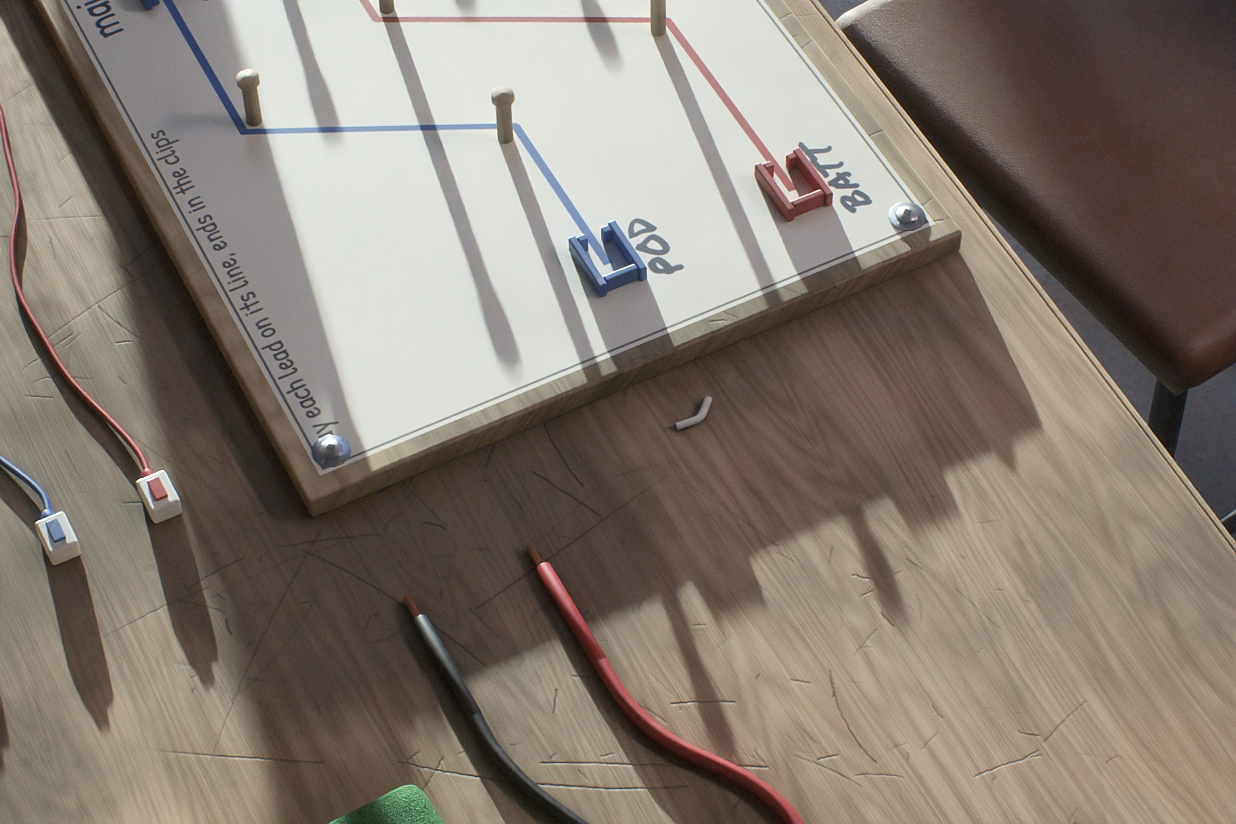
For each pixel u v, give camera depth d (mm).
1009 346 1397
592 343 1383
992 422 1371
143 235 1448
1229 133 1863
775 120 1465
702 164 1448
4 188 1468
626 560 1328
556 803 1247
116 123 1473
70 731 1279
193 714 1283
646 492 1350
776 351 1398
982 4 1934
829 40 1519
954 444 1364
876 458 1360
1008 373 1388
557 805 1246
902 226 1422
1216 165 1847
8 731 1279
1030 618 1306
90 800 1258
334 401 1365
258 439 1372
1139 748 1265
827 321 1408
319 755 1270
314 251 1419
